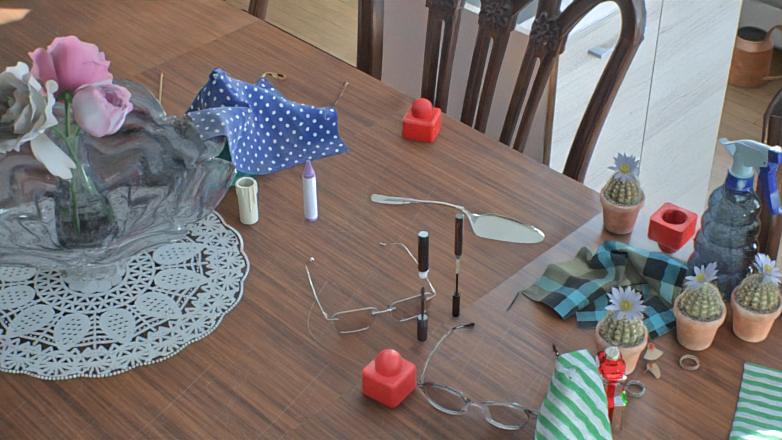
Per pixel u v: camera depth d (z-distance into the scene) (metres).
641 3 1.749
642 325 1.413
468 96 1.998
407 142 1.831
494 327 1.506
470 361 1.459
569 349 1.474
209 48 2.059
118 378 1.439
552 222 1.674
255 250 1.628
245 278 1.582
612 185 1.620
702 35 2.358
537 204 1.707
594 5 1.798
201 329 1.504
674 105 2.398
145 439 1.363
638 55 2.204
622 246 1.559
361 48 2.079
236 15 2.152
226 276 1.583
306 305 1.540
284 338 1.492
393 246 1.634
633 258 1.545
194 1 2.195
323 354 1.469
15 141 1.386
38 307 1.537
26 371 1.445
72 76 1.490
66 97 1.497
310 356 1.467
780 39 3.504
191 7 2.176
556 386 1.287
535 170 1.772
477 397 1.412
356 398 1.411
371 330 1.503
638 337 1.418
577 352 1.305
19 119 1.376
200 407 1.401
